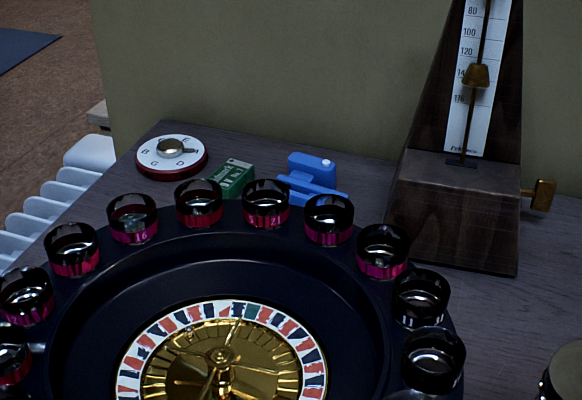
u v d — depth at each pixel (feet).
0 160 6.981
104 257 1.488
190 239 1.533
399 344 1.286
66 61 9.000
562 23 1.686
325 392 1.312
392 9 1.826
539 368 1.419
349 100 2.038
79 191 3.201
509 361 1.436
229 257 1.578
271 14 1.960
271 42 2.014
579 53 1.715
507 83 1.526
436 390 1.168
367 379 1.301
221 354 1.315
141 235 1.507
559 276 1.657
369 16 1.861
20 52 9.222
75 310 1.365
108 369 1.339
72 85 8.405
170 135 2.128
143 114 2.350
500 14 1.436
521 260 1.707
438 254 1.655
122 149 2.483
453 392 1.192
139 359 1.386
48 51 9.283
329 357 1.373
